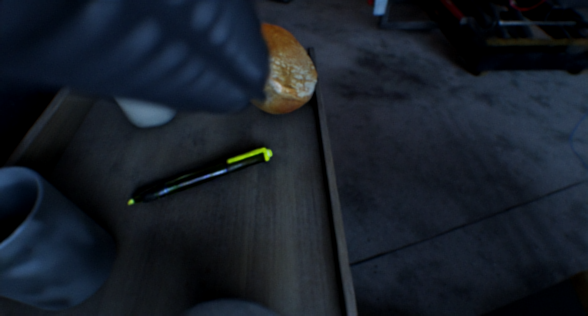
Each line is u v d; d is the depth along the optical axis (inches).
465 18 72.17
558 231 44.58
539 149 55.97
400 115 62.75
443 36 85.79
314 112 12.70
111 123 12.46
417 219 46.55
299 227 9.18
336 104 65.32
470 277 40.40
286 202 9.78
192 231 9.12
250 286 8.02
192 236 9.01
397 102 65.61
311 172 10.58
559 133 58.83
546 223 45.54
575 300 7.70
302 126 12.14
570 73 72.63
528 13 87.44
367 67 74.91
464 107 64.37
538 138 57.94
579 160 54.01
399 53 79.37
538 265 41.19
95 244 7.65
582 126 60.17
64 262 6.65
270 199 9.86
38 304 6.97
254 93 2.97
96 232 7.87
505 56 64.71
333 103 65.56
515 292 38.87
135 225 9.26
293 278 8.15
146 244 8.84
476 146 56.66
